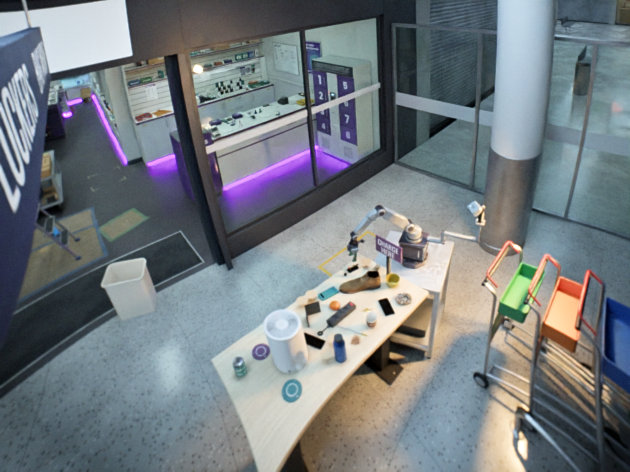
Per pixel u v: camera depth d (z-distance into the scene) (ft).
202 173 10.027
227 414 6.389
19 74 1.837
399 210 14.377
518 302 6.462
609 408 5.902
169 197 15.450
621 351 5.257
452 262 11.022
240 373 4.738
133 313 8.562
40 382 7.315
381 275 7.260
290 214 13.488
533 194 10.471
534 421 5.647
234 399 4.483
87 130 23.587
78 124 24.822
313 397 4.502
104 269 10.358
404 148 19.064
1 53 1.515
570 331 5.615
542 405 5.964
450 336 8.070
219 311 9.122
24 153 1.442
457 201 14.603
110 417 6.548
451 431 5.988
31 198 1.339
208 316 8.889
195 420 6.332
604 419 6.181
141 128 17.723
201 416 6.383
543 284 9.323
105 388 6.991
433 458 5.677
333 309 6.270
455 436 5.923
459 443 5.838
